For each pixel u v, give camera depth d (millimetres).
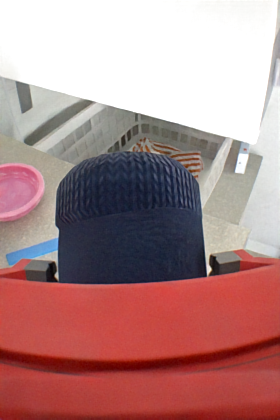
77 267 108
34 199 424
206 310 52
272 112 996
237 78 343
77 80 480
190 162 930
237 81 345
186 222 118
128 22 385
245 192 920
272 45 304
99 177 126
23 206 412
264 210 1191
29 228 413
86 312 54
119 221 115
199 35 344
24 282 70
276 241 1226
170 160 137
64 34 451
